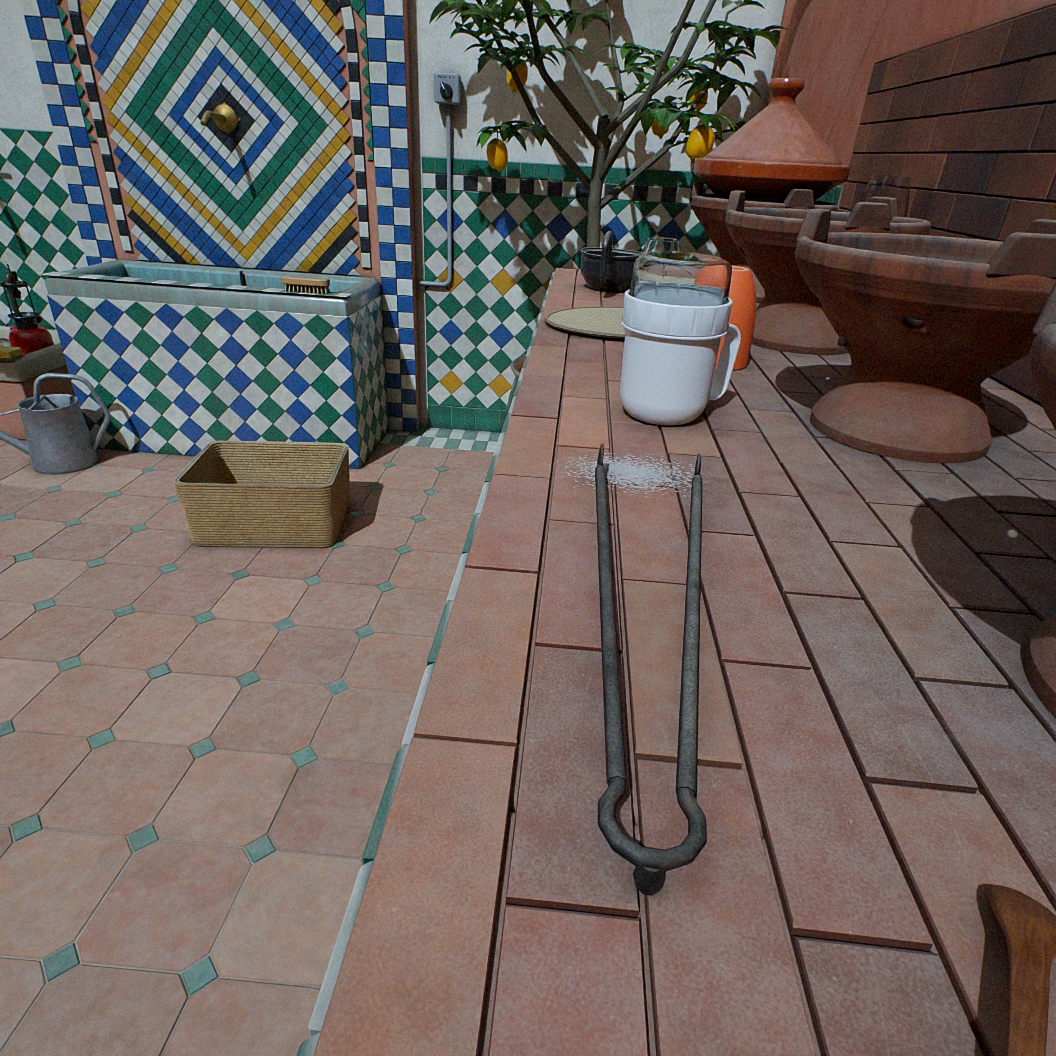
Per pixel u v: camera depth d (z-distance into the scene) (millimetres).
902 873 269
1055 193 832
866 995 230
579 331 1027
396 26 2209
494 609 410
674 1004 224
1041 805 303
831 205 1267
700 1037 216
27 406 2339
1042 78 877
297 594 1798
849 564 476
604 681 336
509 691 349
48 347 2601
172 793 1245
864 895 260
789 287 982
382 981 226
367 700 1469
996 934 251
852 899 259
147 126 2401
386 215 2471
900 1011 226
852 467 633
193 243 2570
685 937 243
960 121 1059
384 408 2760
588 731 327
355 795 1255
